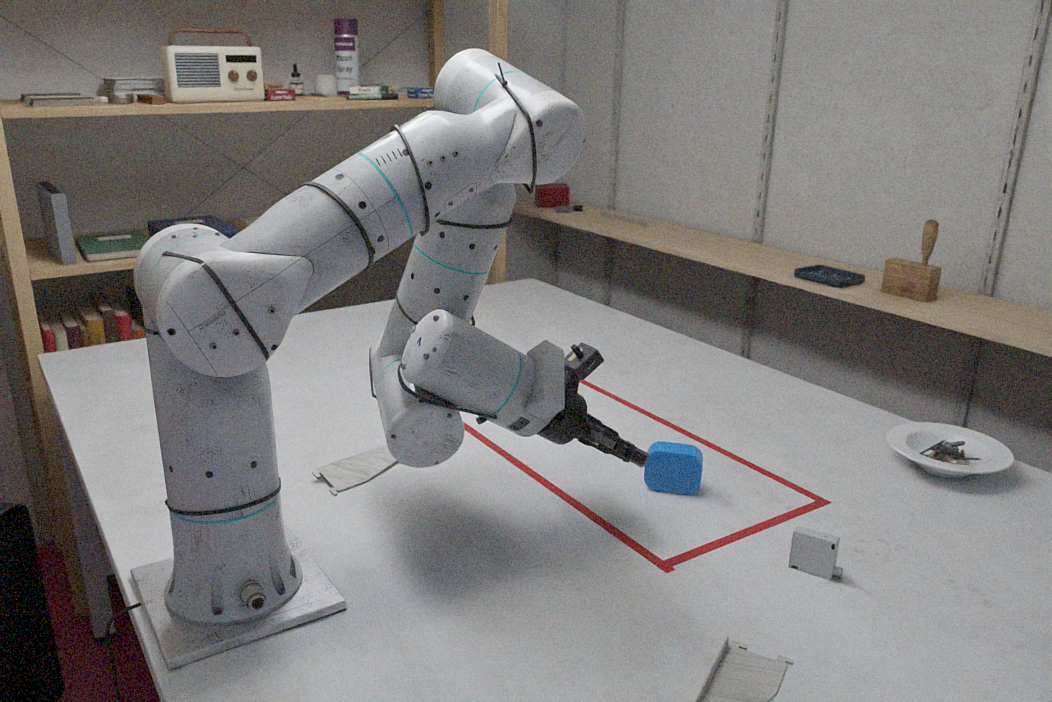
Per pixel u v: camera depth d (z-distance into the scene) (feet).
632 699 2.846
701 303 8.520
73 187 7.329
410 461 3.530
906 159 6.450
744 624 3.227
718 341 8.415
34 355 6.268
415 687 2.892
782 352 7.768
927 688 2.908
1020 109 5.675
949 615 3.289
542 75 9.572
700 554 3.675
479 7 8.917
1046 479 4.360
